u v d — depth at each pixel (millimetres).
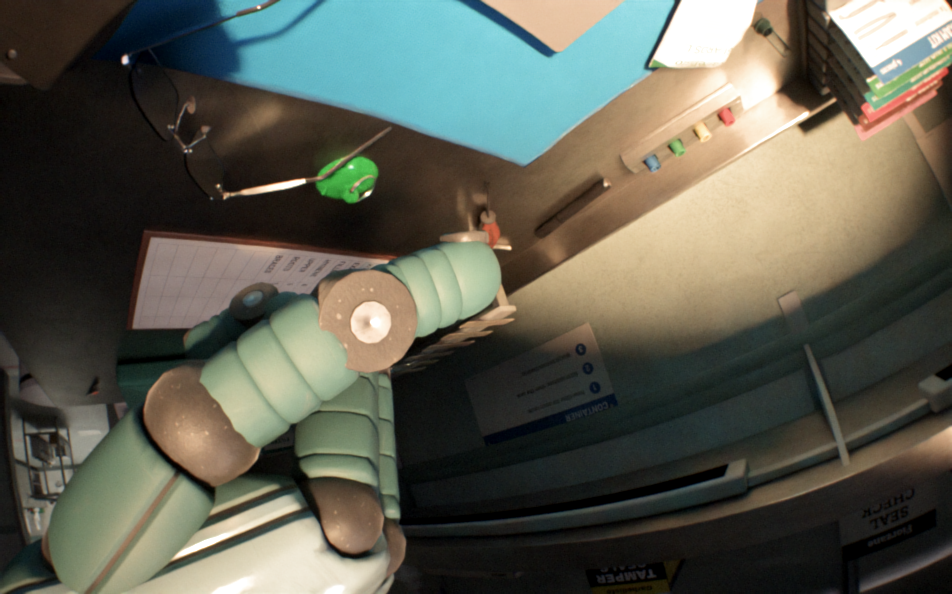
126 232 264
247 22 161
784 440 365
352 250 453
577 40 248
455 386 851
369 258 478
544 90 296
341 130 274
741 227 471
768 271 448
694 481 342
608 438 614
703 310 516
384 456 75
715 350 504
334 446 56
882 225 324
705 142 433
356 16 186
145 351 483
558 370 679
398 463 988
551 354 688
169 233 290
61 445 2948
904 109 221
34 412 2512
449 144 333
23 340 300
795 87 337
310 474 53
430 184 382
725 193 483
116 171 205
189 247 320
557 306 683
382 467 73
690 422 527
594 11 208
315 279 479
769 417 445
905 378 273
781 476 284
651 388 571
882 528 211
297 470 54
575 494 581
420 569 657
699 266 518
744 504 276
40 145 144
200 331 74
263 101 219
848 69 215
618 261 605
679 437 538
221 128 223
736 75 316
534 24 212
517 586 744
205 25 127
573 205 504
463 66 251
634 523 362
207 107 202
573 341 659
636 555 323
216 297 425
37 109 122
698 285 520
